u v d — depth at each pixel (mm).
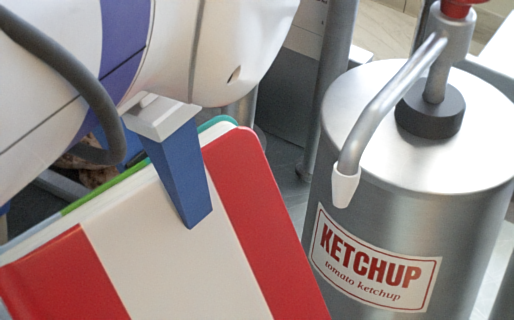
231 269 651
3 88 210
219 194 630
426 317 858
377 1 3002
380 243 811
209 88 329
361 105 828
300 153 1094
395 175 775
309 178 1060
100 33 246
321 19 997
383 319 857
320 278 873
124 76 271
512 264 818
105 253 607
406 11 2974
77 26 236
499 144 812
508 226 1047
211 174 624
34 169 244
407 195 772
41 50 216
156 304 633
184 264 634
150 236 617
